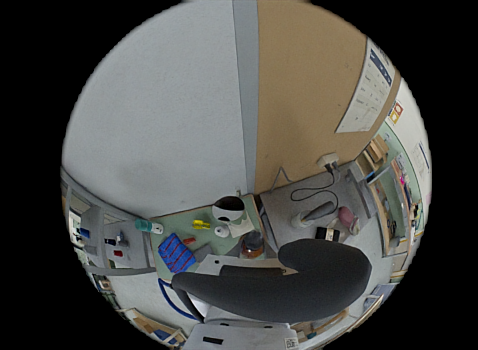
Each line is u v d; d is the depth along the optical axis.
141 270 0.331
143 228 0.406
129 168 0.232
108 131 0.112
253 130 0.284
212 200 0.622
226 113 0.223
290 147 0.396
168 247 0.493
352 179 0.630
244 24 0.060
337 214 0.616
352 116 0.287
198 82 0.145
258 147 0.352
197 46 0.084
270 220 0.643
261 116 0.253
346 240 0.517
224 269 0.090
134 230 0.512
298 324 0.472
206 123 0.229
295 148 0.410
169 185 0.380
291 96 0.215
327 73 0.151
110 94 0.058
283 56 0.125
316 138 0.385
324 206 0.454
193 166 0.338
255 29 0.071
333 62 0.118
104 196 0.251
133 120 0.140
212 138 0.272
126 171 0.234
